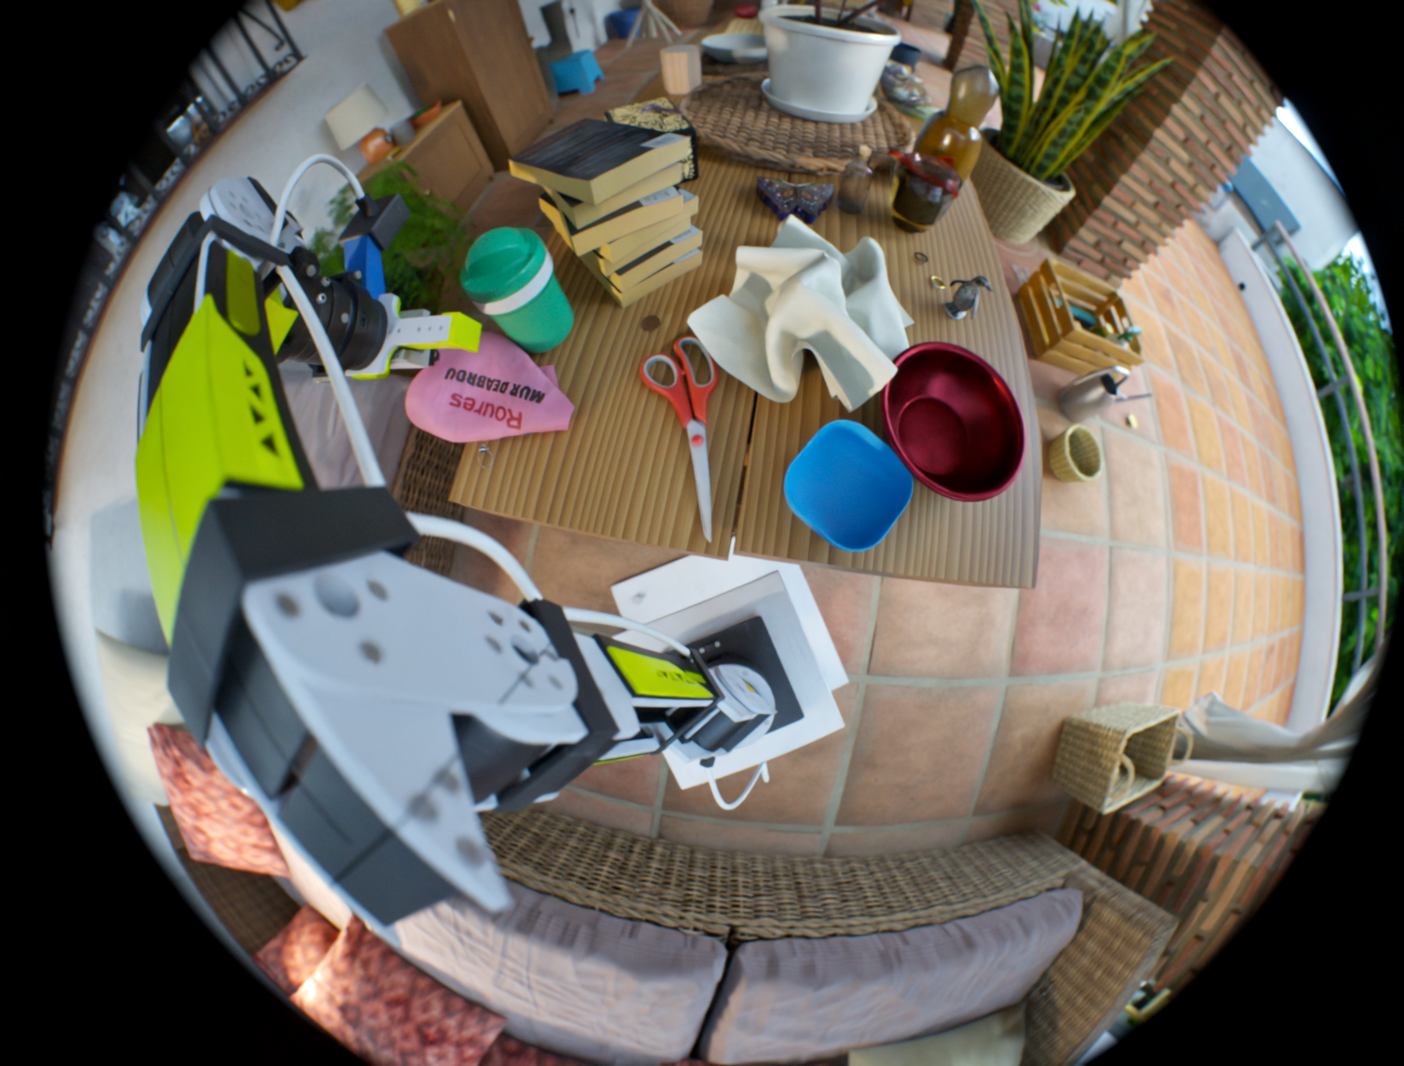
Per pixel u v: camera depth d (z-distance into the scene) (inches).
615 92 57.19
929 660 31.94
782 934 16.25
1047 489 35.64
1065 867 16.65
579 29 57.59
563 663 4.78
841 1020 9.23
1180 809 12.68
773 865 25.03
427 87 29.32
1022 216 38.89
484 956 10.62
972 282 13.98
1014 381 15.29
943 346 13.26
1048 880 15.97
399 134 27.90
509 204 47.27
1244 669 26.02
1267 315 41.22
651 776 29.73
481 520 35.50
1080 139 26.39
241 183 2.07
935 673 31.61
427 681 2.44
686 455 14.55
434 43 21.92
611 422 14.90
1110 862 15.47
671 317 16.04
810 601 33.08
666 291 16.40
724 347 14.56
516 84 38.93
